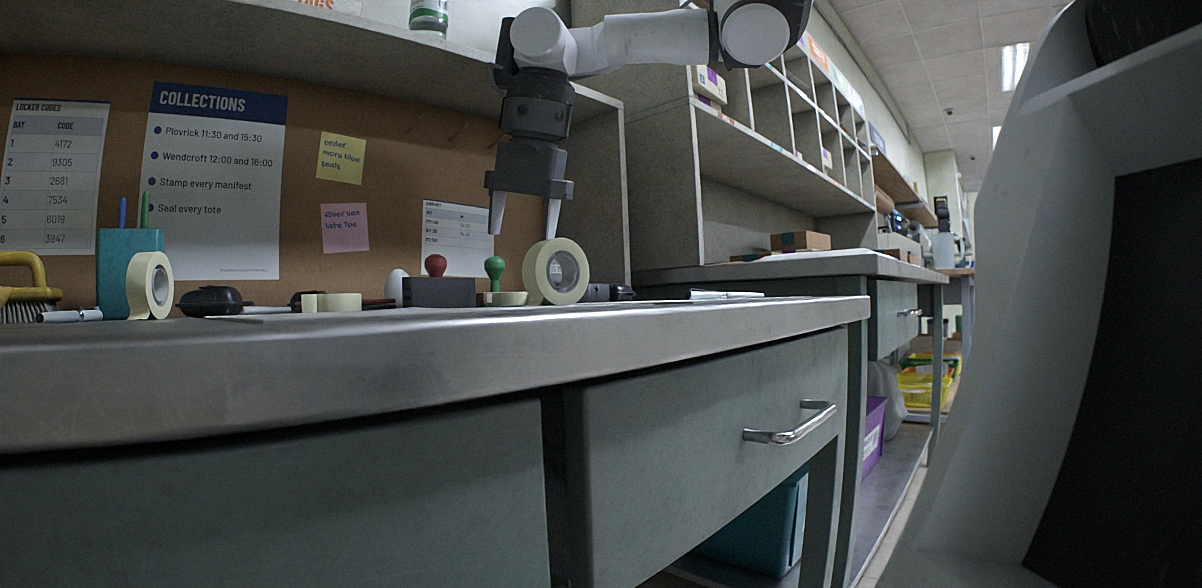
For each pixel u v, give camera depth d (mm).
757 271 769
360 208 719
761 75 1182
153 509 104
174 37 439
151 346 98
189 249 533
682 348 263
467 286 559
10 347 69
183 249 527
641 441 263
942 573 92
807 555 593
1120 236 104
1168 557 59
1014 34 2806
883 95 4129
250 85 583
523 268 387
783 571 856
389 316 168
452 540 179
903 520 1339
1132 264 98
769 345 388
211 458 119
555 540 266
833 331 509
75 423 81
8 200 342
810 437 456
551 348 198
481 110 852
